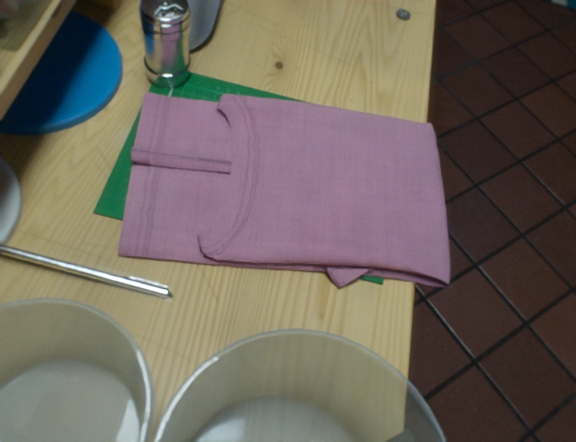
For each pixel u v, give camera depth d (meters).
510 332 1.467
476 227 1.624
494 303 1.503
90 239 0.431
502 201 1.689
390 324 0.432
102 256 0.425
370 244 0.445
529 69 2.026
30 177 0.451
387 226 0.462
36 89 0.488
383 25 0.615
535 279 1.562
